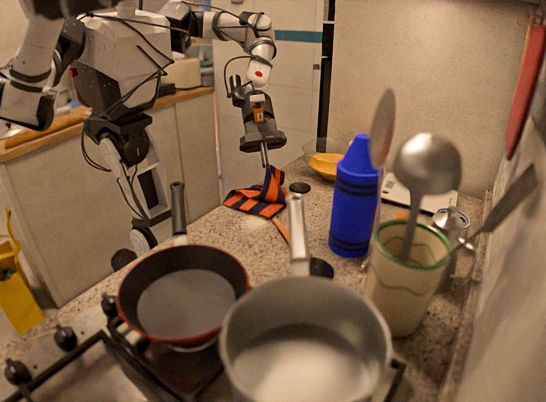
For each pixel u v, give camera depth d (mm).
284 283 419
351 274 627
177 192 660
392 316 471
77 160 1511
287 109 1882
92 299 559
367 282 501
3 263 1592
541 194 301
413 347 478
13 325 1404
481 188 867
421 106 879
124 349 467
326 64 1011
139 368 412
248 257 672
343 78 985
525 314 232
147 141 1078
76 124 1469
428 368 443
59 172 1447
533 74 317
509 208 335
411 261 533
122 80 837
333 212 652
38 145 1308
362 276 622
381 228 494
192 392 387
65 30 660
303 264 445
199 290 516
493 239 549
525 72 383
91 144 1550
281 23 1654
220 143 2335
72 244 1618
